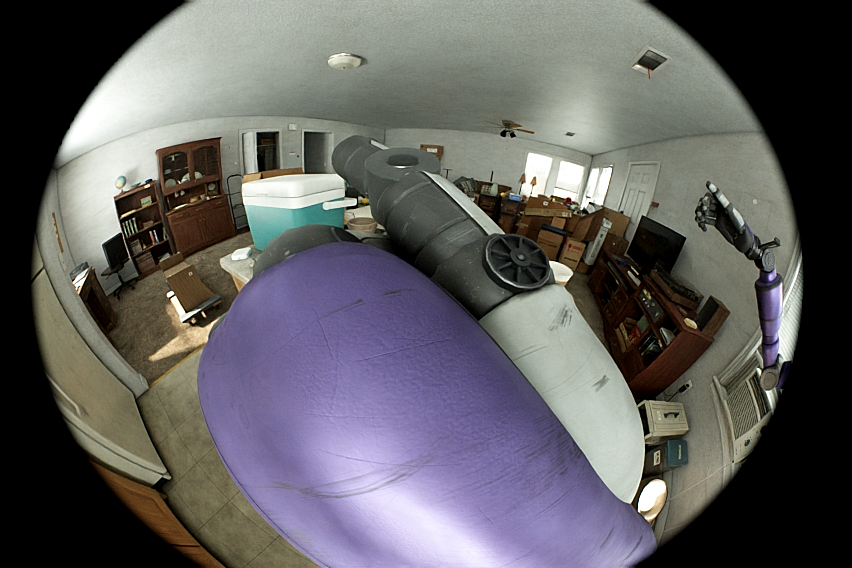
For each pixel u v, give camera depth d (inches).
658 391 34.77
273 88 64.33
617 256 78.44
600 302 79.29
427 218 2.45
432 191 2.59
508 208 115.77
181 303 47.93
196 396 32.92
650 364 34.36
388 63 54.95
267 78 50.96
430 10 20.54
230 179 114.97
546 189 206.73
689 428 16.88
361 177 3.35
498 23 22.31
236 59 27.21
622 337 54.67
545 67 39.45
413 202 2.59
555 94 59.32
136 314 46.98
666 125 34.19
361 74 65.37
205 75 27.50
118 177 35.18
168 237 80.14
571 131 109.03
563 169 187.35
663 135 43.46
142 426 15.08
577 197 194.32
